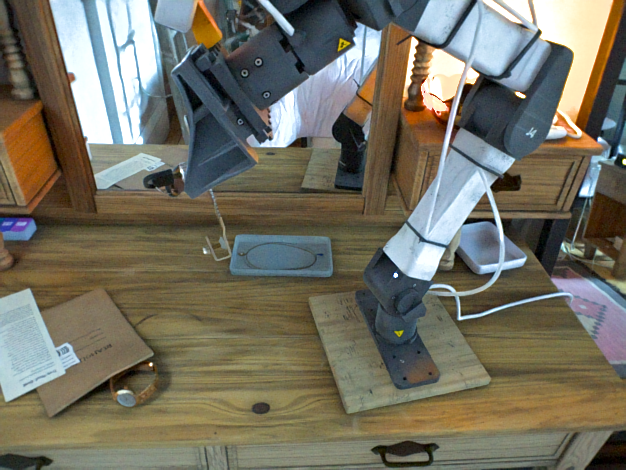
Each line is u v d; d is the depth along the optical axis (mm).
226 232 961
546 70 501
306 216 982
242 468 693
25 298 775
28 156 723
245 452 668
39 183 758
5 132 648
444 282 874
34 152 741
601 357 746
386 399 642
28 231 924
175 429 604
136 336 712
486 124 561
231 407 635
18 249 878
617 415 659
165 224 969
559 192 778
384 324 696
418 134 720
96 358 675
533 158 734
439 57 857
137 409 623
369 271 664
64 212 934
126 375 666
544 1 812
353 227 1003
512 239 1002
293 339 739
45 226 941
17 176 693
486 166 565
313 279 859
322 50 396
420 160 722
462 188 562
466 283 875
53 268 840
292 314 783
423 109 799
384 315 688
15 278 813
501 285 876
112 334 718
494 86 572
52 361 672
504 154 560
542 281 893
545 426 639
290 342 734
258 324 761
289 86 415
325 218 989
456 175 579
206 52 386
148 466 672
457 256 942
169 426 606
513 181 752
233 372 681
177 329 742
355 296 796
